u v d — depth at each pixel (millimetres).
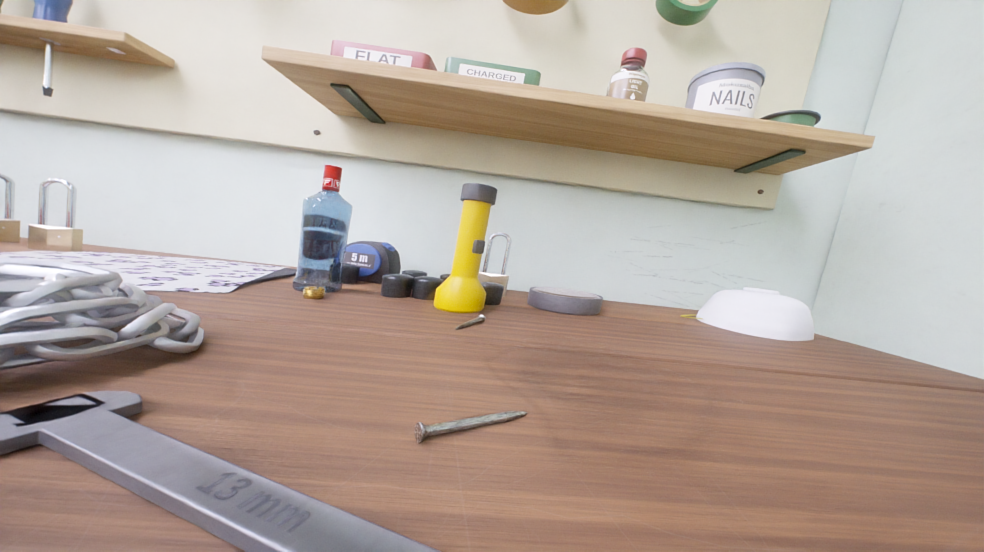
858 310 462
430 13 439
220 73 434
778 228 518
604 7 450
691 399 153
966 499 100
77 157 454
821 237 523
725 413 142
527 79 353
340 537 60
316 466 82
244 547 59
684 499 86
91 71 426
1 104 425
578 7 448
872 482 103
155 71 430
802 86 476
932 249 393
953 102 401
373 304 279
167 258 382
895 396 194
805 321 343
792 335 336
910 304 404
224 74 435
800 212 517
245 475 71
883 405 176
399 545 59
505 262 415
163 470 70
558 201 495
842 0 483
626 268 512
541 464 93
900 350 405
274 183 471
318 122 447
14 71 422
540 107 352
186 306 209
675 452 107
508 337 223
